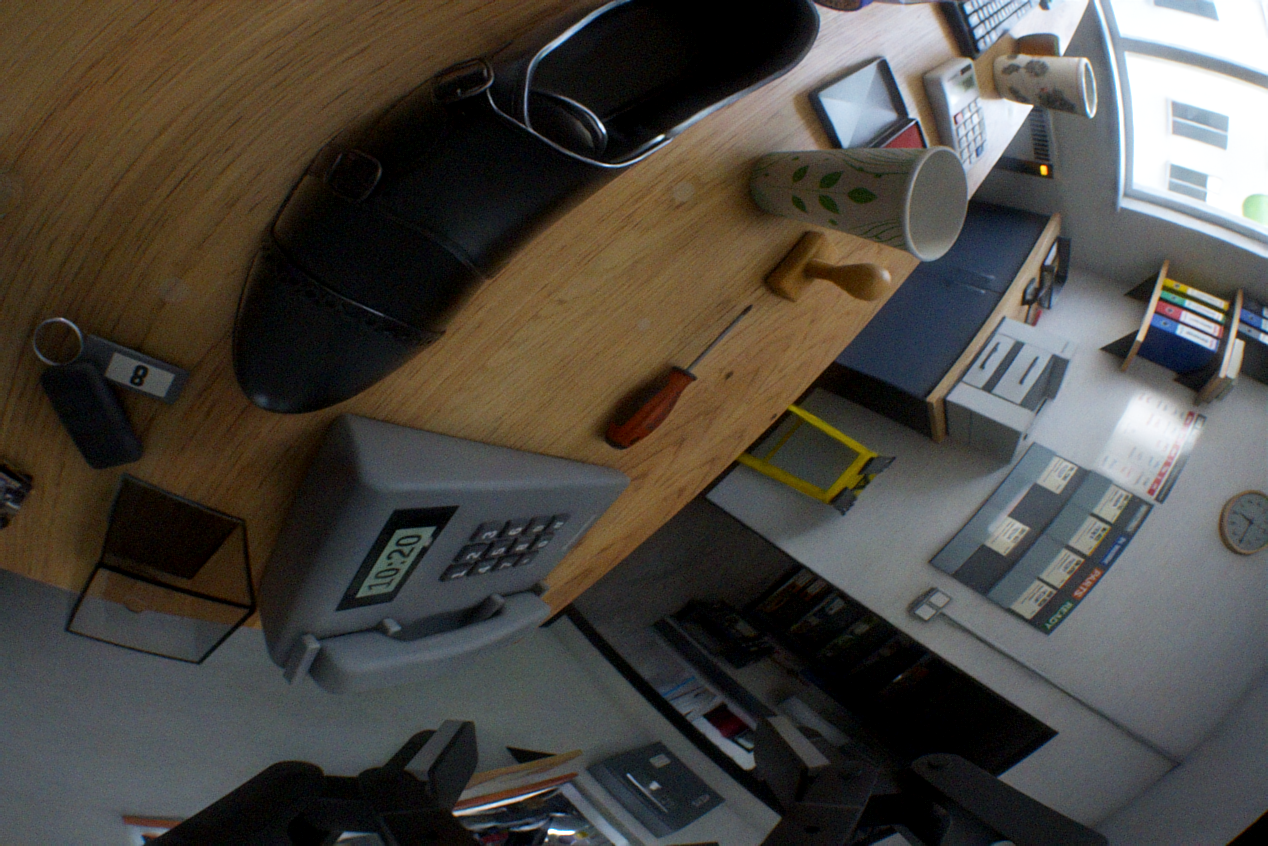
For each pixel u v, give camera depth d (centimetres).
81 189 10.2
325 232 13.5
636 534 42.6
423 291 15.9
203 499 20.1
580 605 241.6
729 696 253.4
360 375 18.3
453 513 21.4
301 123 14.0
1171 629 76.2
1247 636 48.9
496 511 24.1
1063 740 75.7
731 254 29.5
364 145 11.9
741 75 16.6
